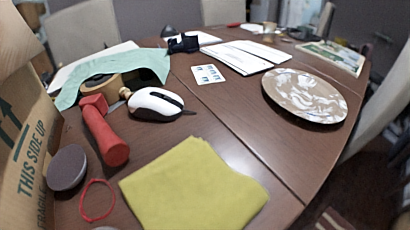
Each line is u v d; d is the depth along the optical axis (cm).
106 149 15.3
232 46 52.7
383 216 44.3
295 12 289.6
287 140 20.8
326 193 72.6
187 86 33.0
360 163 82.3
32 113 14.7
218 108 27.0
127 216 13.2
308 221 62.2
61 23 53.0
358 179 73.0
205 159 17.8
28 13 152.4
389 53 121.4
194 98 29.4
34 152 12.7
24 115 12.5
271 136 21.6
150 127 23.8
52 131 19.5
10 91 10.0
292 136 21.3
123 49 55.8
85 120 20.3
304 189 14.7
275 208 13.6
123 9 144.8
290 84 32.1
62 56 61.7
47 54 217.7
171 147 20.8
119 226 12.1
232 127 23.4
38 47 14.4
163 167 17.0
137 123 24.6
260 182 16.2
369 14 125.9
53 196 12.9
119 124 24.5
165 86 33.3
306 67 41.1
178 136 22.3
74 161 15.9
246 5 307.2
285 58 44.1
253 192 12.6
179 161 17.7
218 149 20.3
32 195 9.1
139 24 167.8
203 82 33.9
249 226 12.5
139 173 16.4
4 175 6.0
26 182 9.0
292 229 60.9
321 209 65.6
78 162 15.8
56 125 21.5
